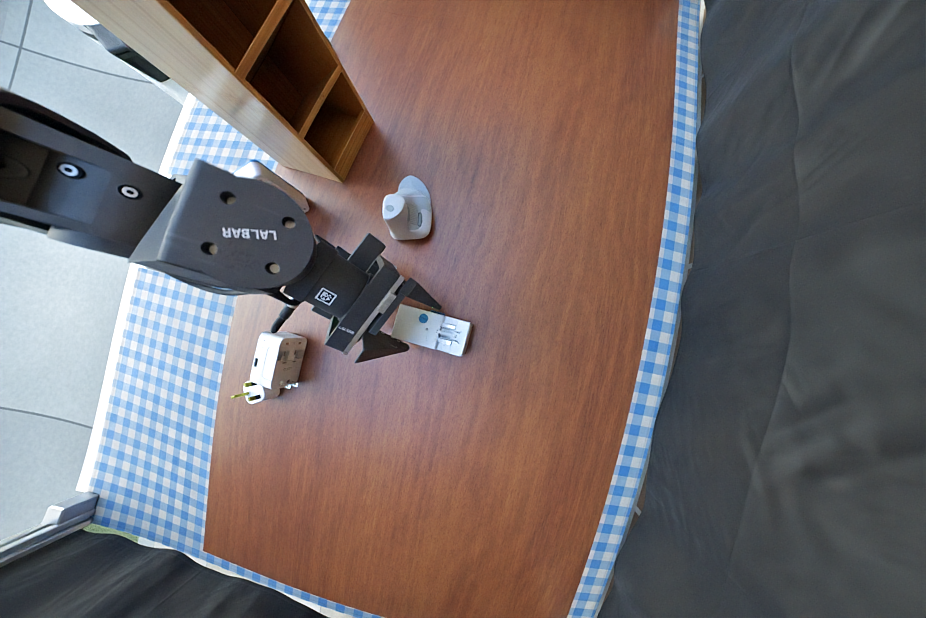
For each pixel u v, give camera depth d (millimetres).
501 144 344
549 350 332
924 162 124
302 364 331
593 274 336
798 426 161
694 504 235
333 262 190
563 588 317
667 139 345
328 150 337
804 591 128
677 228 340
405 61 351
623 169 342
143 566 291
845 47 165
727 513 196
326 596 316
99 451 326
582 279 336
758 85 234
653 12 356
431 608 316
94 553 296
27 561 286
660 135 345
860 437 124
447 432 328
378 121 346
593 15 355
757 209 239
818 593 123
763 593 148
